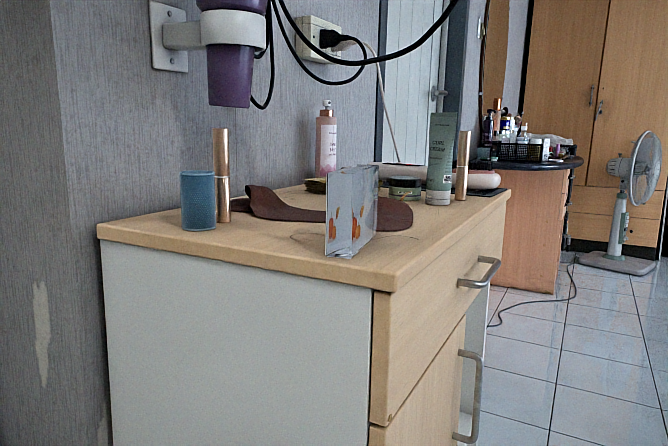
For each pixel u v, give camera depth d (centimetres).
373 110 126.4
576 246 353.4
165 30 62.4
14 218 59.8
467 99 216.5
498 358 189.5
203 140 72.3
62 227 56.0
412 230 55.8
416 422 52.3
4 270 62.6
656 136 298.0
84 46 54.5
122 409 59.6
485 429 145.5
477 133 243.0
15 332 63.7
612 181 335.6
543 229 258.6
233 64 58.0
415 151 190.1
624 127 327.6
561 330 217.1
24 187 57.9
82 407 59.8
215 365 51.4
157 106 64.1
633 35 317.6
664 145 319.4
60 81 52.5
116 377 59.2
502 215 92.0
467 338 101.5
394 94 163.9
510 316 231.2
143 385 57.1
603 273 303.1
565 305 247.4
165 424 56.5
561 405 159.2
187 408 54.4
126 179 61.1
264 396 49.0
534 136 302.0
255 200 64.4
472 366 102.0
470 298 72.4
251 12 56.7
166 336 54.1
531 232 261.6
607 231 341.9
